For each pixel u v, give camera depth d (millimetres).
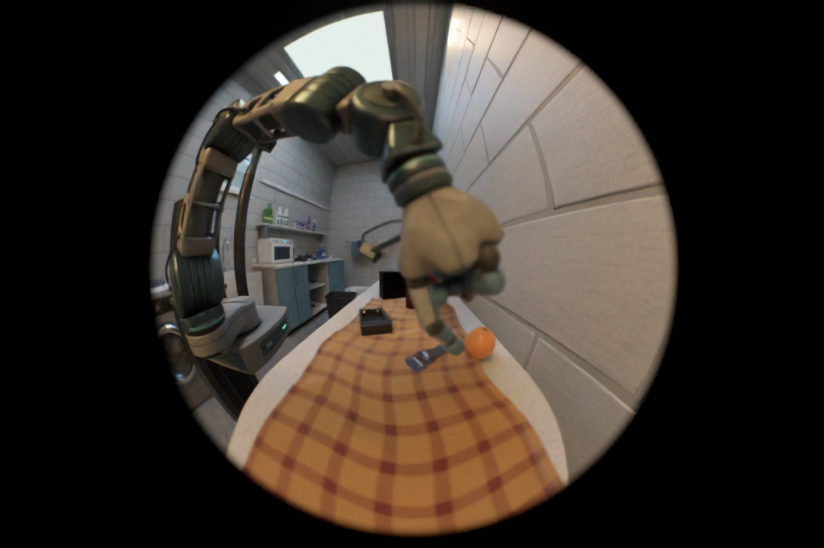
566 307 139
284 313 354
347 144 2095
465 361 180
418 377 153
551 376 128
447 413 97
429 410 103
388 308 390
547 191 169
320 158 2134
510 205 295
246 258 1002
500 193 332
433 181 97
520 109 143
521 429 55
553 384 116
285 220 1492
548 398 111
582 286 112
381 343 226
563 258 152
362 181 2866
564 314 140
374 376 149
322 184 2468
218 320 84
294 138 1256
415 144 85
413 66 593
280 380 96
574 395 67
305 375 120
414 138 81
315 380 118
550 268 182
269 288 1123
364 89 57
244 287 293
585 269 108
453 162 781
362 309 315
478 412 92
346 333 241
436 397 120
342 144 2041
